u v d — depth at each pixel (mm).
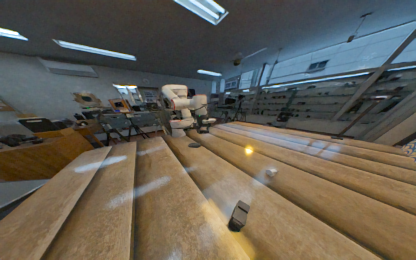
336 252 188
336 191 312
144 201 300
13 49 1716
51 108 2379
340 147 596
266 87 2948
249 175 393
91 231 232
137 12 1111
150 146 701
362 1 1070
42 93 2207
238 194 313
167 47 1808
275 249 194
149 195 320
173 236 219
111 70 2635
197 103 492
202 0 1053
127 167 470
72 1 974
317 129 2383
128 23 1255
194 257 188
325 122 2233
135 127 1673
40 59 1914
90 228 238
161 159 529
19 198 391
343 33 1582
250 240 208
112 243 211
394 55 1436
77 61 2239
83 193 336
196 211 268
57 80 2235
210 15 1236
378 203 273
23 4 986
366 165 429
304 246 197
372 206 266
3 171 617
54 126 807
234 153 566
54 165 740
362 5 1116
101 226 241
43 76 2112
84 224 246
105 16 1147
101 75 2577
